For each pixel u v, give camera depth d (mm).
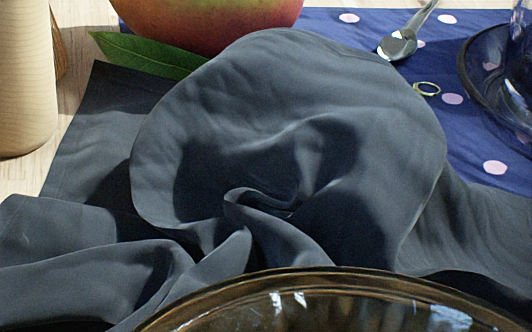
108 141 454
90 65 534
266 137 387
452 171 387
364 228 348
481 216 401
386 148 361
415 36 577
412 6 630
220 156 392
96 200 422
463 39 591
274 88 404
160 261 354
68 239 387
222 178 393
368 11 617
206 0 477
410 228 354
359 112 371
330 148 365
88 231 390
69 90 509
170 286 328
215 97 415
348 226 351
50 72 450
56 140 468
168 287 327
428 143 369
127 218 399
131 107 494
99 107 494
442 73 551
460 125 503
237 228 352
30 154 457
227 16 482
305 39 435
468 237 396
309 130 365
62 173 442
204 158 399
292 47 425
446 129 498
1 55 423
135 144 407
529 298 385
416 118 375
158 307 301
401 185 354
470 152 481
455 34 596
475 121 507
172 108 415
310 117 371
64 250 384
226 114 410
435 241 385
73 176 440
